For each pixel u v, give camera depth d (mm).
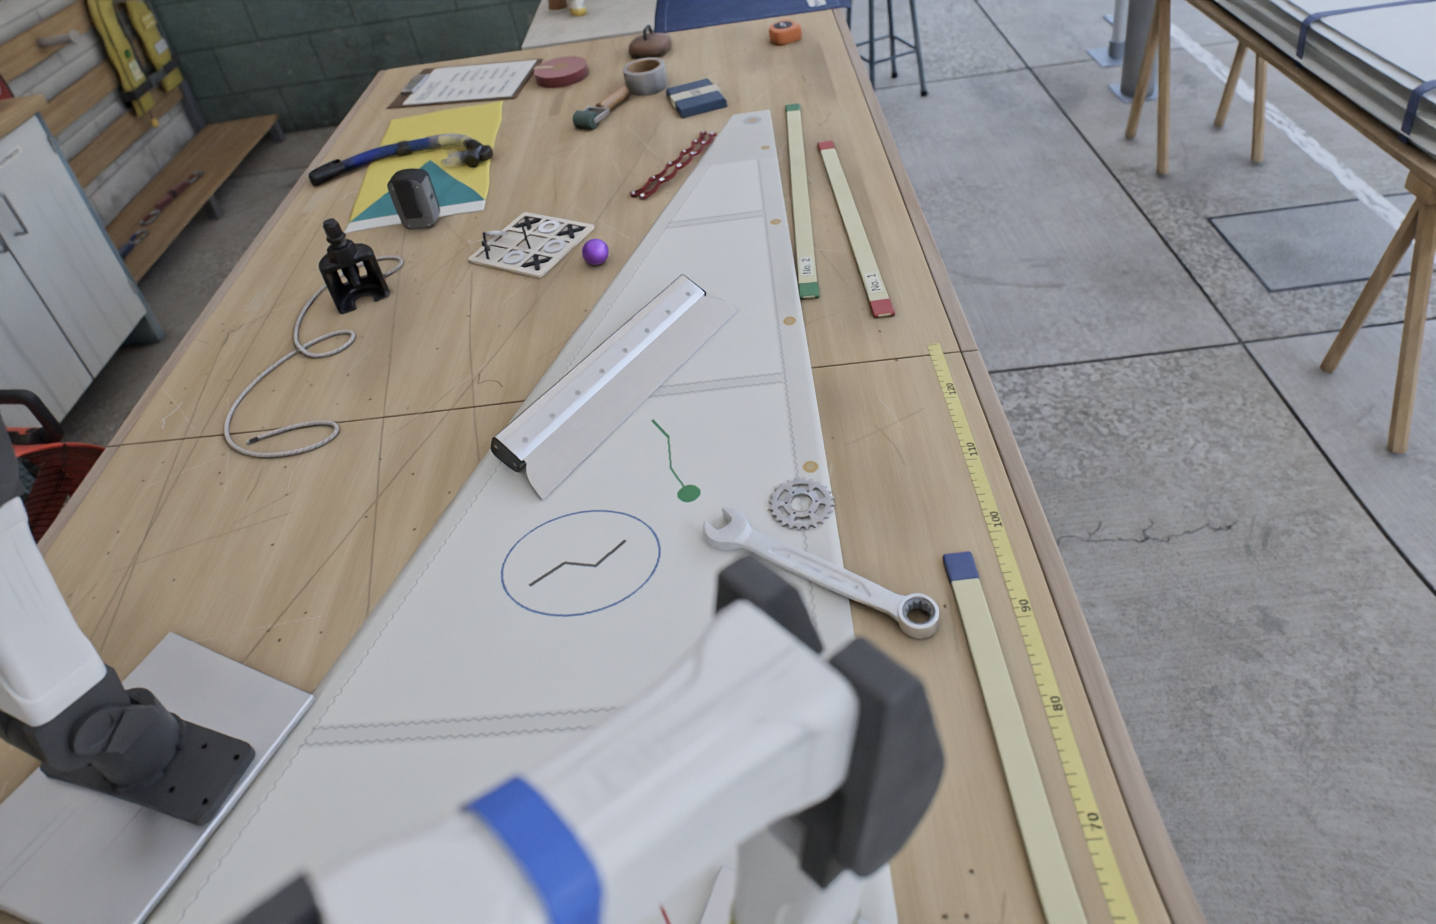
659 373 1207
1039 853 678
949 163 3137
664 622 906
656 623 906
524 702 856
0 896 781
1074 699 779
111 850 786
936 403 1099
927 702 353
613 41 2321
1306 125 3000
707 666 343
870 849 367
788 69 2008
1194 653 1591
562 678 871
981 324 2417
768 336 1250
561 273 1459
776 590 376
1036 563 898
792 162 1640
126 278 2786
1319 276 2368
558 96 2073
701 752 311
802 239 1427
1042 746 750
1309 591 1651
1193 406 2071
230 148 3895
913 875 685
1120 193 2831
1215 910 1289
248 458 1200
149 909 746
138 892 755
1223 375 2135
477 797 291
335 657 926
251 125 4082
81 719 745
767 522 989
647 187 1641
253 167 3988
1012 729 761
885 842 377
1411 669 1518
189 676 917
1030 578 885
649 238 1507
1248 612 1637
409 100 2173
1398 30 1861
